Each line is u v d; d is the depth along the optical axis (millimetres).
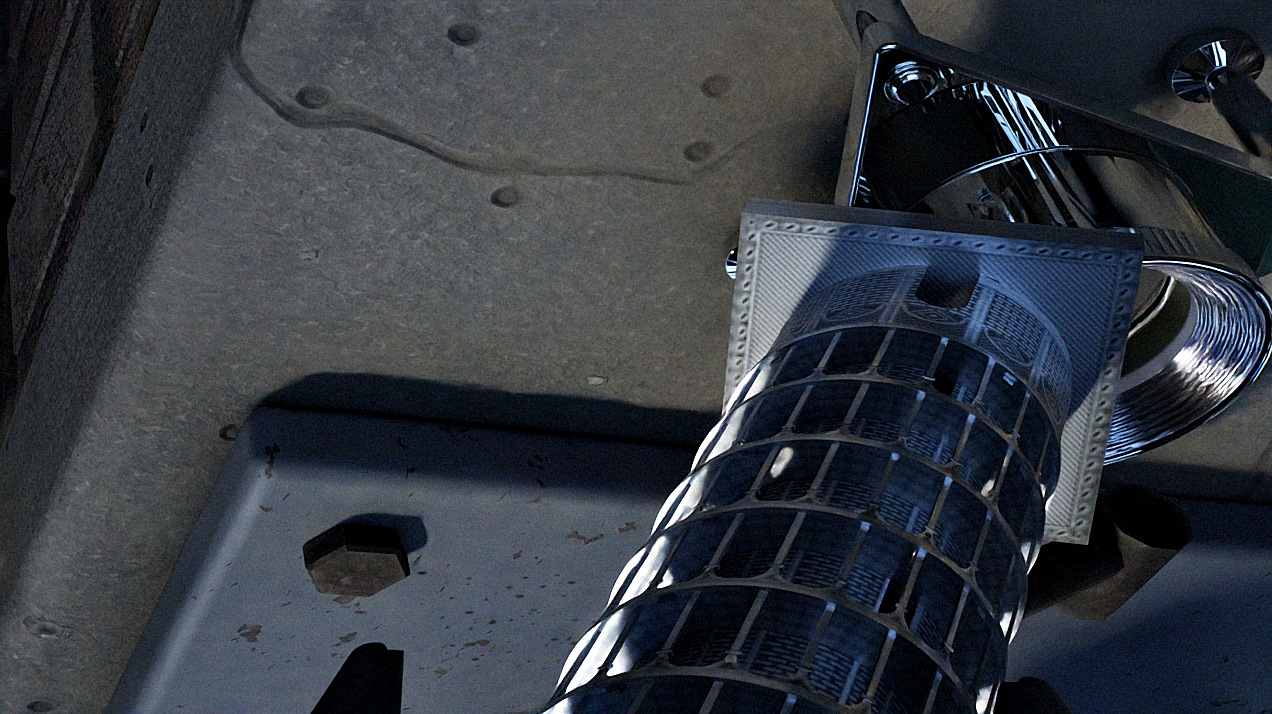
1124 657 389
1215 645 392
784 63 272
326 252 285
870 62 222
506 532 320
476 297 298
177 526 329
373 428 310
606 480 320
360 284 292
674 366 319
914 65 221
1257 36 284
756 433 184
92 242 328
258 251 283
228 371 301
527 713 366
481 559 325
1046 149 236
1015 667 385
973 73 224
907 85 222
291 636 333
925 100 226
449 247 289
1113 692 400
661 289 304
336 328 298
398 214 282
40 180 622
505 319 303
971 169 236
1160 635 385
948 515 168
